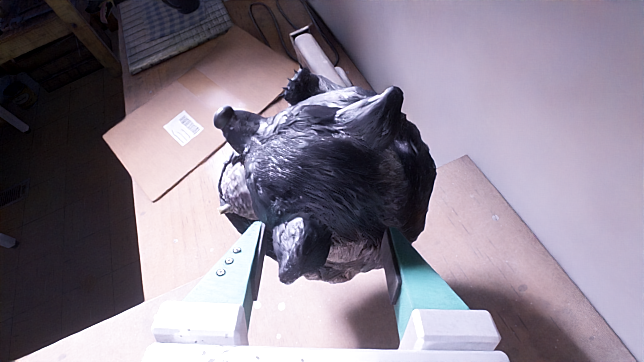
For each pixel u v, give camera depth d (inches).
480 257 12.67
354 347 11.87
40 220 62.02
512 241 12.76
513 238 12.81
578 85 8.63
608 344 10.55
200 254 19.20
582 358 10.50
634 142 7.83
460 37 12.44
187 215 20.73
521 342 11.04
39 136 74.91
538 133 10.76
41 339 49.84
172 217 20.85
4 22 68.42
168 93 26.87
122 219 58.72
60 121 76.28
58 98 81.13
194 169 22.52
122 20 33.82
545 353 10.76
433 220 13.74
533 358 10.75
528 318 11.36
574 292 11.49
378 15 18.28
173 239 20.03
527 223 13.45
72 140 72.05
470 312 4.52
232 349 3.78
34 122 77.97
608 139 8.46
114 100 76.52
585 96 8.58
